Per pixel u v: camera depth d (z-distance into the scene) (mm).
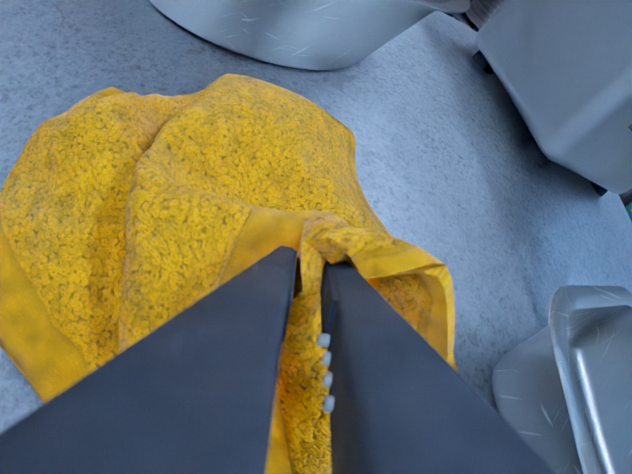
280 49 254
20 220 123
